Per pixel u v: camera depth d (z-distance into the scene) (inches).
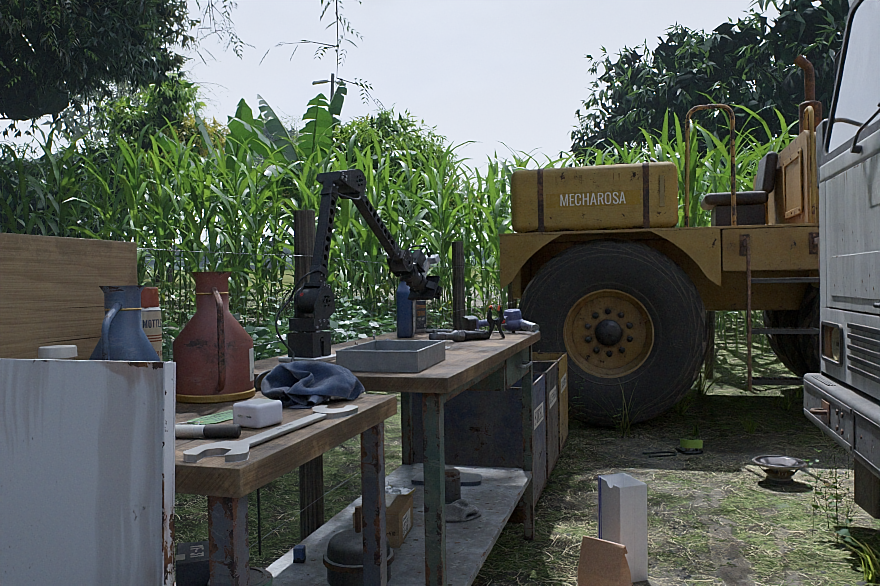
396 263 94.83
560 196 198.80
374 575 50.92
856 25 122.64
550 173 199.59
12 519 35.01
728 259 185.80
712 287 222.45
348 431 43.62
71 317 51.27
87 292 52.81
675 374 191.50
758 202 221.58
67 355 42.36
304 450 37.94
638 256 193.78
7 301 45.99
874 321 94.76
